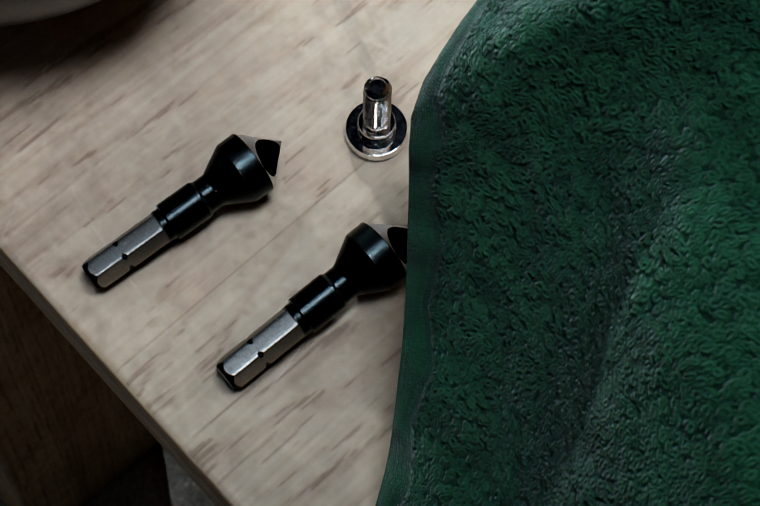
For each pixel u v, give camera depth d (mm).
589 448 373
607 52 372
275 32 481
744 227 356
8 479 1123
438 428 413
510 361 401
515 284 397
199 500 1246
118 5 485
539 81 380
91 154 469
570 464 379
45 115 473
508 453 402
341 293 445
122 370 448
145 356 449
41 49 481
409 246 411
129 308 454
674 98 369
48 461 1145
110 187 466
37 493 1169
